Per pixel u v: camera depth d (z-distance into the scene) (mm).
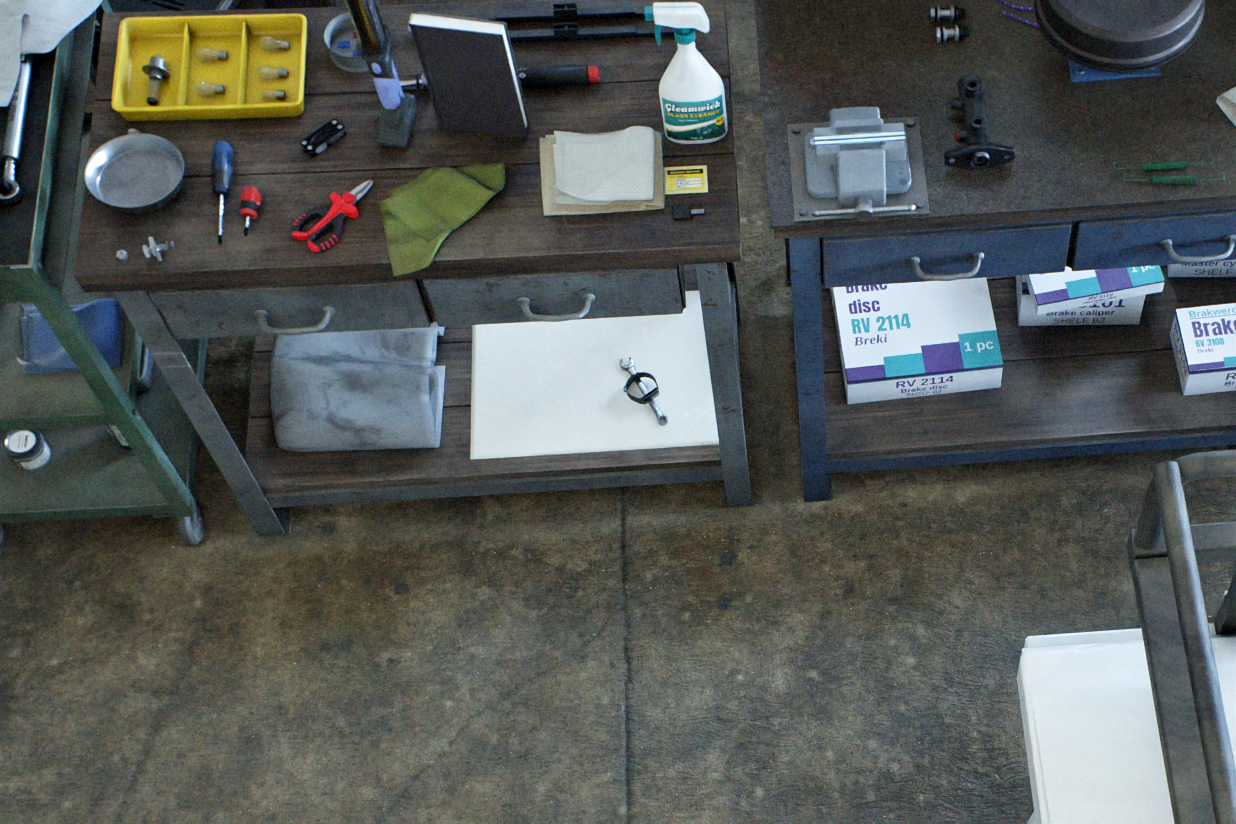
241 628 3647
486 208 3038
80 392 3359
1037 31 3167
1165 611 1431
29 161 3080
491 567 3712
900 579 3703
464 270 3016
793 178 3012
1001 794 3487
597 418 3688
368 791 3488
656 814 3467
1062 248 3128
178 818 3464
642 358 3756
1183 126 3071
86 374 3192
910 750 3528
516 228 3020
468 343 3771
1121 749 1502
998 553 3731
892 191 2991
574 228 3021
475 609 3668
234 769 3509
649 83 3164
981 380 3695
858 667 3611
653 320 3800
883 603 3677
